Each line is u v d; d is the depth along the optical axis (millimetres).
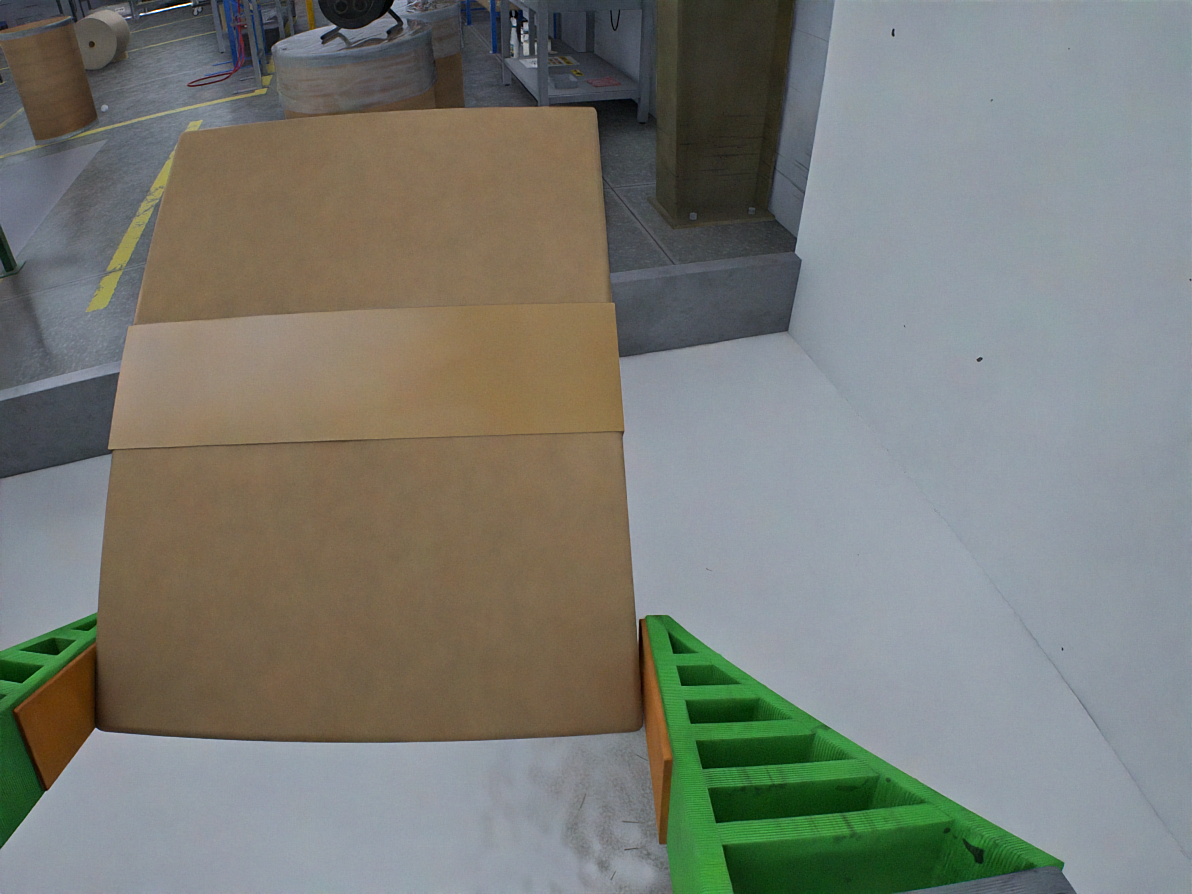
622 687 109
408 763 336
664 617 121
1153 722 306
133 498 110
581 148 139
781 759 88
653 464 495
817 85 2561
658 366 578
